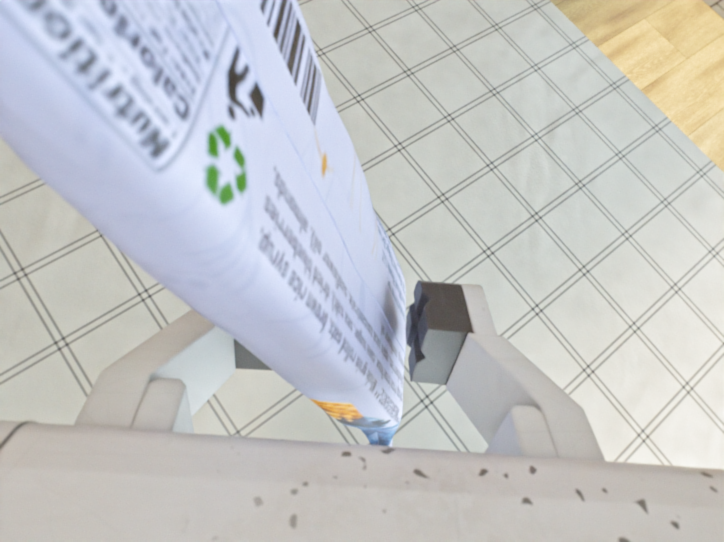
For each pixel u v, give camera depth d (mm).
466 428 383
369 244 95
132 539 50
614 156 506
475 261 437
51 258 379
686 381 427
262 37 53
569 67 542
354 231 85
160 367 77
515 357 89
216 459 59
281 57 57
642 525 59
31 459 55
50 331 360
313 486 57
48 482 54
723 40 2013
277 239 54
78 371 354
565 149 499
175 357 79
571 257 454
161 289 384
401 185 453
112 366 75
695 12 2050
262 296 55
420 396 386
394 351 110
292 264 57
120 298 377
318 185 67
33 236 383
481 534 56
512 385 85
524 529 57
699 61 1943
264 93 53
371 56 503
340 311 74
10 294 365
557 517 58
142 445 59
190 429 80
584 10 1945
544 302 433
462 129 488
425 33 526
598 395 410
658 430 407
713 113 1850
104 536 50
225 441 61
